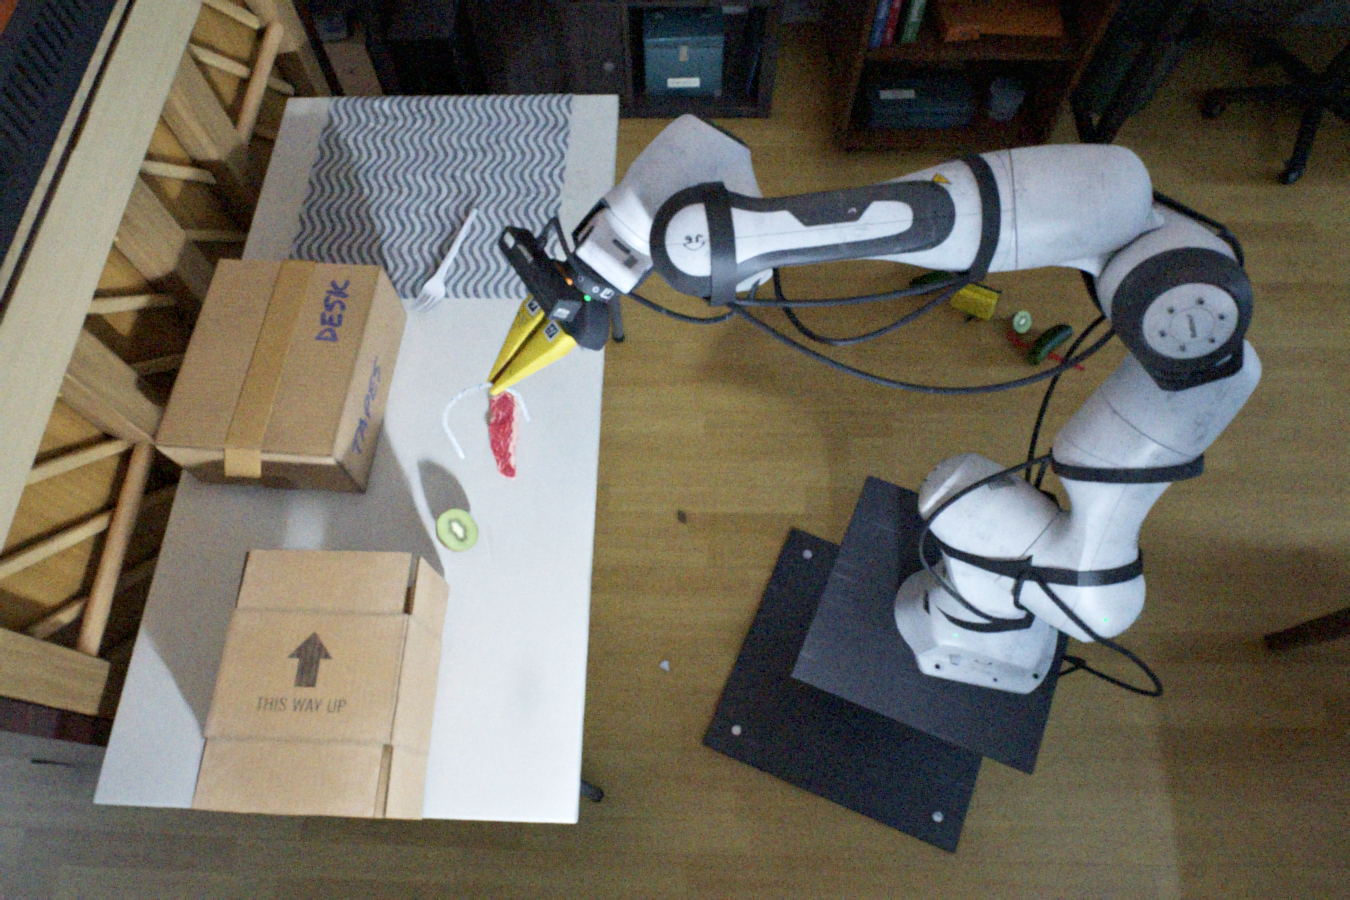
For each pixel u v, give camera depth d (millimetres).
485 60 2315
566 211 1423
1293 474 1968
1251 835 1651
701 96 2470
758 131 2459
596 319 923
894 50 2096
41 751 1269
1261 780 1693
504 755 1061
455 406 1273
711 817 1695
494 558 1171
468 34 2362
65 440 1143
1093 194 733
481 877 1660
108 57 1126
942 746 1728
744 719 1762
